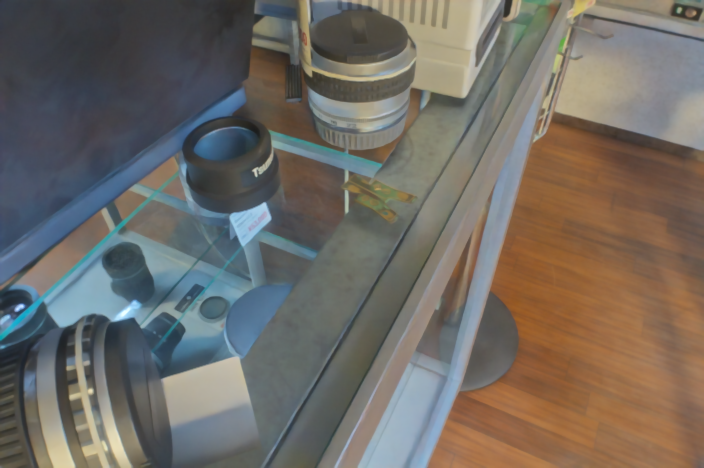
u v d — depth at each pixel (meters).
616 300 1.362
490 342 1.256
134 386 0.157
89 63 0.214
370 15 0.304
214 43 0.280
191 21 0.253
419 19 0.322
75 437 0.143
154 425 0.166
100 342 0.158
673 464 1.071
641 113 1.691
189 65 0.273
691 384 1.194
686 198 1.623
